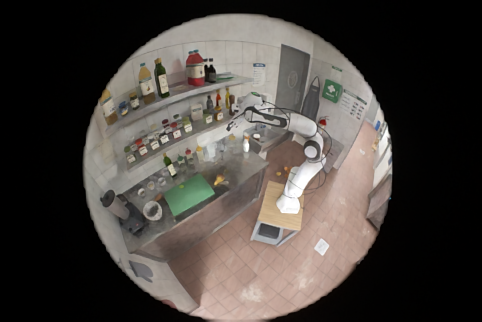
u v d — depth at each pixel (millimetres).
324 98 2045
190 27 583
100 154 702
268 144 1726
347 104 1706
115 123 525
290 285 1191
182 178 1263
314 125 642
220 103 1178
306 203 2033
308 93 2199
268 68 1364
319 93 2016
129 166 751
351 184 2250
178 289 1005
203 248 1579
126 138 843
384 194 1305
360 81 1229
